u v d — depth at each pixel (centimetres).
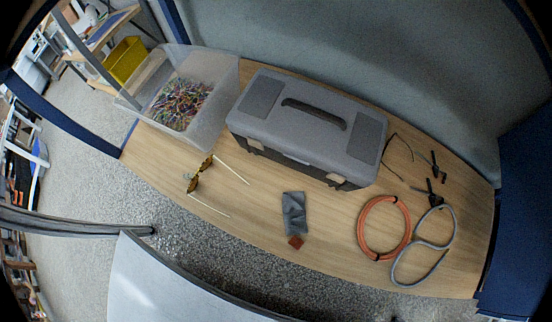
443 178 56.7
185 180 57.2
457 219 52.2
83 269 57.2
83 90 97.8
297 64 70.9
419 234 51.6
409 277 47.2
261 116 43.2
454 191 55.7
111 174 75.6
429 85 47.0
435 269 46.0
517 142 23.5
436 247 48.6
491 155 47.6
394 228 52.7
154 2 51.4
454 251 48.3
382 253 50.4
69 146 81.3
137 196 72.8
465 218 52.0
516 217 19.2
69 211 67.4
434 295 43.5
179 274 44.2
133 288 40.7
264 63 77.8
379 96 66.0
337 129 42.6
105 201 71.2
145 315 37.8
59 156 79.0
